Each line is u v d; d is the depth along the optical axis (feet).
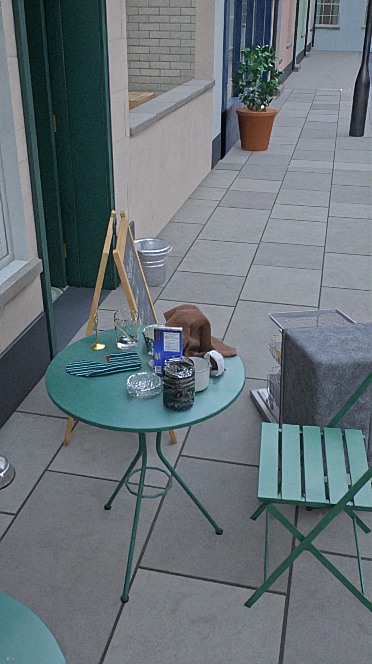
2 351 9.374
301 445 7.823
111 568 7.146
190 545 7.455
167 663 6.118
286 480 6.245
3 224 9.486
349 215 18.957
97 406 5.806
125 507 8.010
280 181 22.478
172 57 22.477
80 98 12.270
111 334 7.054
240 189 21.492
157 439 6.794
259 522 7.792
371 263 15.516
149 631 6.432
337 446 6.720
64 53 11.959
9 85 8.702
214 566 7.178
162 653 6.213
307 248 16.413
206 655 6.196
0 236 9.437
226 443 9.184
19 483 8.402
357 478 6.268
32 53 11.922
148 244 14.531
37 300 10.333
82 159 12.808
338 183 22.280
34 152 9.508
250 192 21.160
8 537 7.551
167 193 17.861
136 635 6.390
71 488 8.318
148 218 16.236
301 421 7.765
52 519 7.818
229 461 8.829
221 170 23.913
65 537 7.556
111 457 8.893
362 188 21.716
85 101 12.275
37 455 8.924
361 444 6.749
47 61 12.021
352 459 6.528
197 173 21.552
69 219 13.459
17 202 9.461
